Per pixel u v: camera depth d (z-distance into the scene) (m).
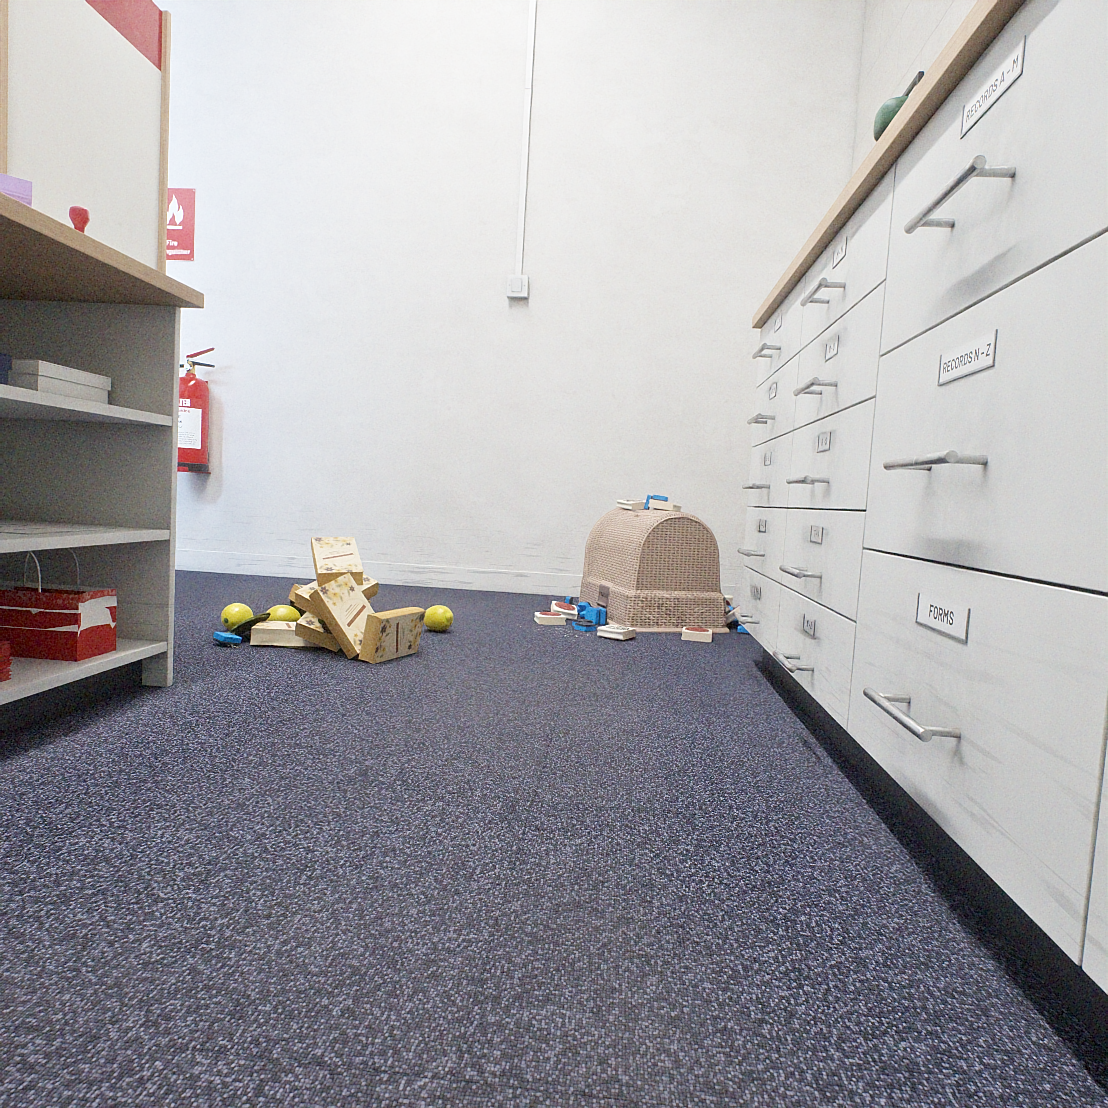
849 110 3.007
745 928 0.745
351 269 3.206
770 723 1.469
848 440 1.157
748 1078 0.549
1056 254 0.617
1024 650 0.627
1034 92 0.668
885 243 1.043
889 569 0.949
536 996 0.626
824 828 0.993
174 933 0.683
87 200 1.721
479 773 1.117
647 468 3.162
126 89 1.827
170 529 1.456
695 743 1.318
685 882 0.829
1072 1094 0.552
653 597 2.446
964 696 0.727
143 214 1.919
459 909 0.750
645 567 2.446
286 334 3.247
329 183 3.190
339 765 1.117
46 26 1.573
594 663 1.919
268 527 3.309
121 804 0.943
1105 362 0.544
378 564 3.270
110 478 1.459
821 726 1.452
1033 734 0.606
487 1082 0.531
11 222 0.997
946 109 0.861
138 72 1.866
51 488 1.470
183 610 2.337
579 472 3.186
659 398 3.139
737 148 3.050
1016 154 0.693
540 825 0.952
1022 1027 0.622
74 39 1.652
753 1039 0.590
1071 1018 0.637
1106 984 0.501
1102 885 0.512
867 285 1.112
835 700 1.139
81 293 1.373
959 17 2.055
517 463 3.204
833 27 2.991
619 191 3.098
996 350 0.707
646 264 3.108
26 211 1.008
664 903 0.783
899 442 0.942
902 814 1.035
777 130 3.033
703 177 3.068
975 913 0.799
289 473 3.286
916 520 0.872
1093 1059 0.589
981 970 0.698
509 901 0.770
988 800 0.670
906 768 0.856
